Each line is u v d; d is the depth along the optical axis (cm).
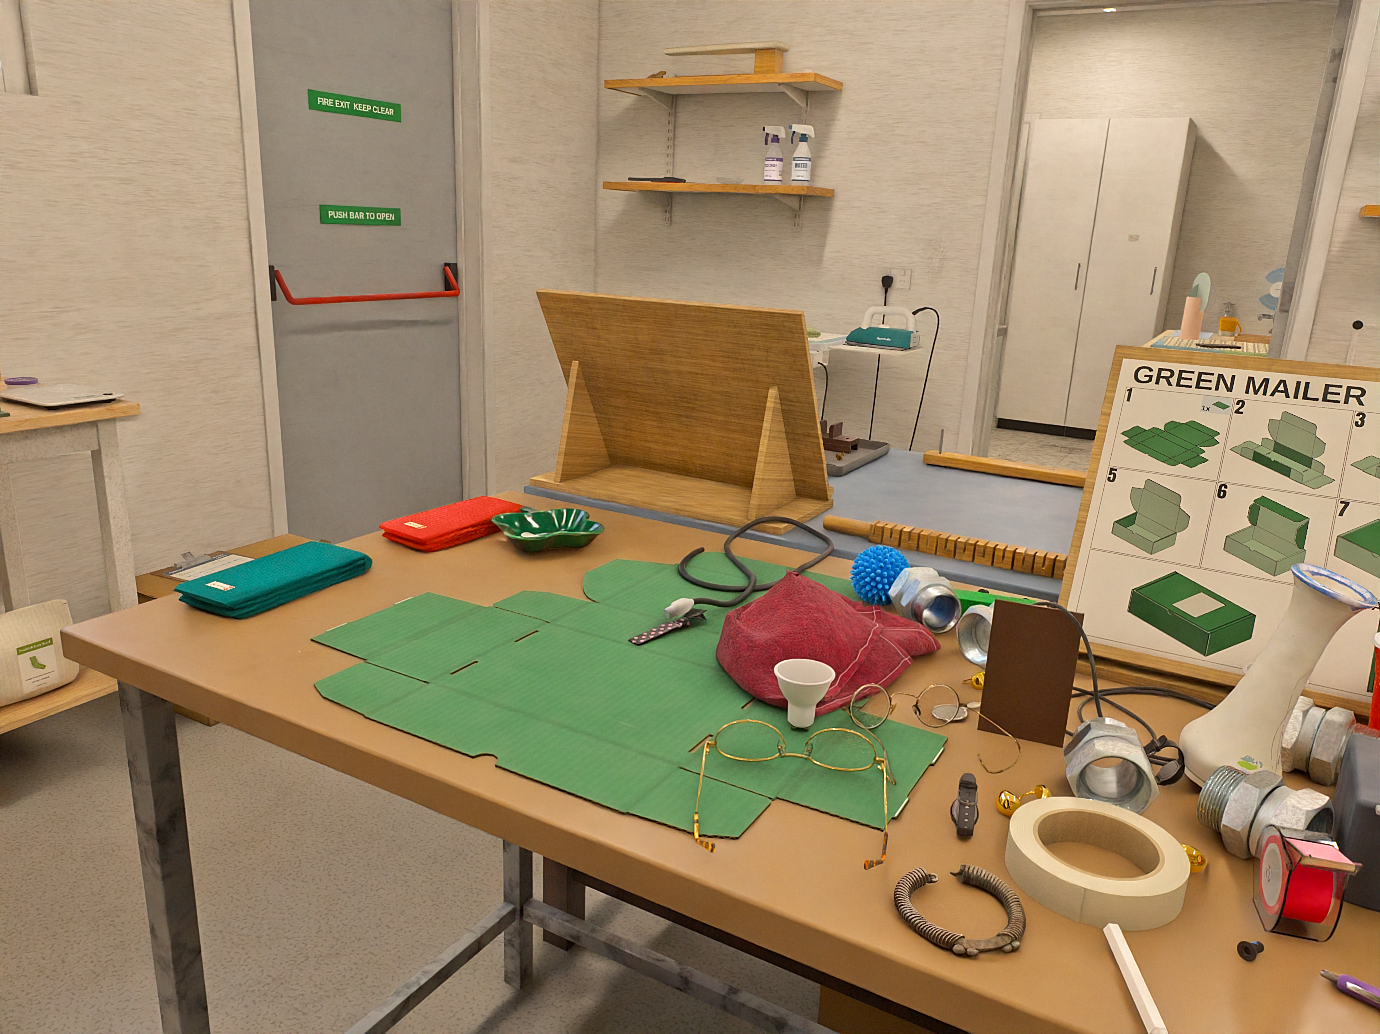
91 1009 165.0
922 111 368.4
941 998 58.4
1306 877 61.0
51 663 220.7
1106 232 635.8
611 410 163.4
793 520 141.3
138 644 96.9
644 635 102.4
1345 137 307.4
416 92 360.5
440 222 381.7
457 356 402.4
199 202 285.4
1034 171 648.7
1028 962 59.4
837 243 395.4
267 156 313.5
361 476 369.8
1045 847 66.4
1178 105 648.2
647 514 149.1
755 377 144.0
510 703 87.7
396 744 80.7
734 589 116.3
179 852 108.5
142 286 275.4
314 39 320.7
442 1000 170.0
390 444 379.5
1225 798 70.4
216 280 294.2
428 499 402.4
